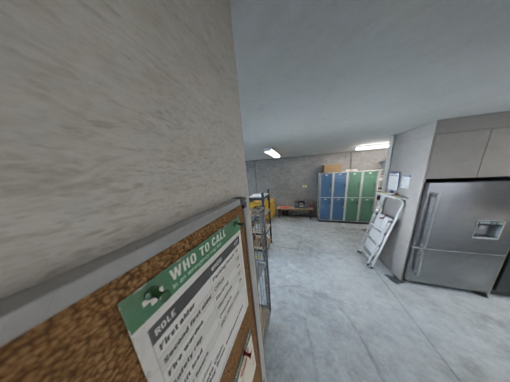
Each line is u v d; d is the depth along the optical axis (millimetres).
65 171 84
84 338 82
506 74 692
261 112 965
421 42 479
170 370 135
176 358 142
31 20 74
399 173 1848
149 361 116
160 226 142
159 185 141
